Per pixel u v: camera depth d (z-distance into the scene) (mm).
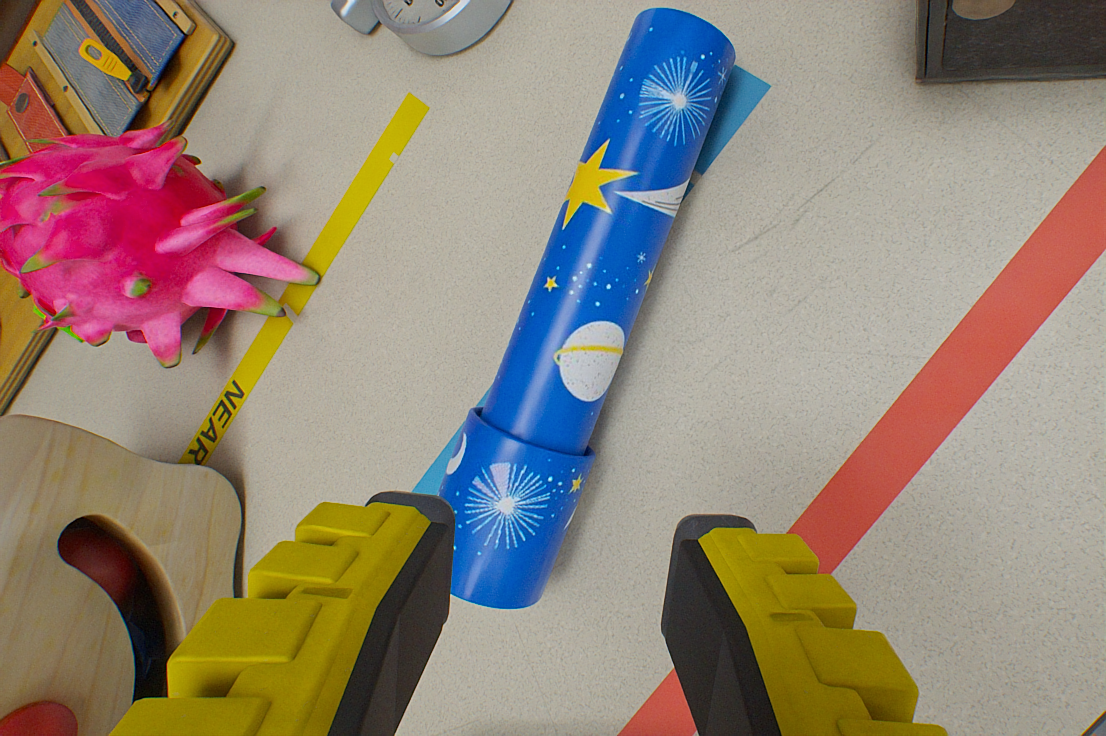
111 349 400
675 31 220
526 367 219
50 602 250
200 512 307
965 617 195
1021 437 195
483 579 212
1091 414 189
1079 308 194
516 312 278
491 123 299
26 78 460
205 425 352
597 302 219
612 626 240
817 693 67
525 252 281
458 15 290
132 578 291
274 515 321
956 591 197
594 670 240
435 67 319
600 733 236
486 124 300
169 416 366
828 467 217
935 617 198
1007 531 193
